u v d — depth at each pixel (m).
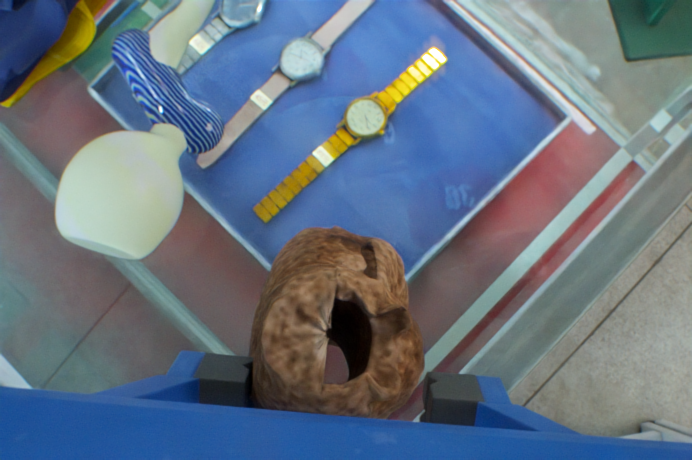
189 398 0.148
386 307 0.139
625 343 1.338
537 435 0.117
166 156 0.352
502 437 0.114
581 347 1.342
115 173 0.335
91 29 0.375
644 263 1.328
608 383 1.343
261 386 0.141
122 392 0.138
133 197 0.338
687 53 0.366
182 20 0.358
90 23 0.372
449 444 0.110
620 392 1.343
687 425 1.340
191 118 0.361
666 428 1.223
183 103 0.359
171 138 0.360
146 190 0.340
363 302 0.136
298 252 0.178
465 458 0.107
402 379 0.148
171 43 0.355
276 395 0.138
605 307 1.336
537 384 1.349
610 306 1.335
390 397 0.137
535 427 0.139
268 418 0.113
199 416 0.111
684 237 1.322
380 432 0.112
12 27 0.363
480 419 0.151
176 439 0.104
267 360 0.134
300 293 0.135
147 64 0.351
